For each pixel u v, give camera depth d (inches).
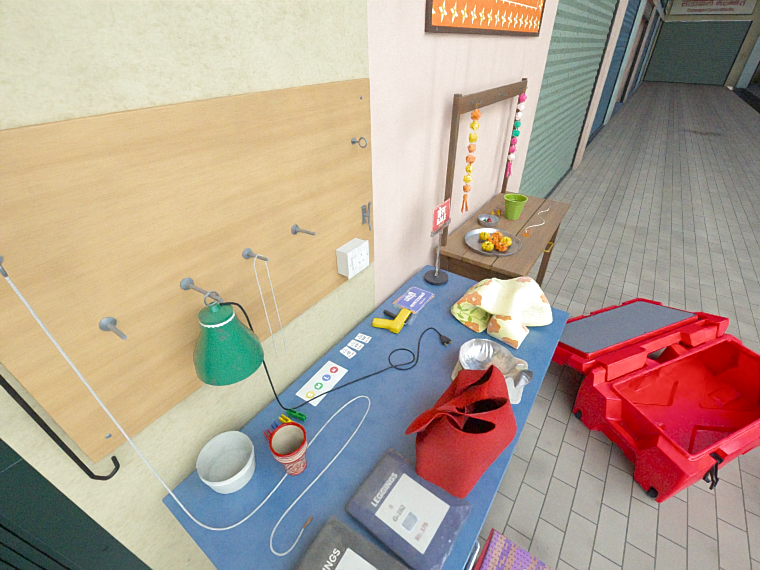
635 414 57.01
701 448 61.03
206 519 28.55
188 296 26.43
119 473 27.07
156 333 25.26
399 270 55.92
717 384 72.44
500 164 81.15
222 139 24.63
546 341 45.15
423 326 47.90
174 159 22.44
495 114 68.32
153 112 20.59
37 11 15.84
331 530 25.99
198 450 33.16
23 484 21.94
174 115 21.59
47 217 18.13
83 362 21.82
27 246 17.83
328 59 30.81
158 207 22.60
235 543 27.13
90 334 21.66
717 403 68.41
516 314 43.70
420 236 58.22
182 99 22.28
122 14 18.42
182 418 30.43
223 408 34.11
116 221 20.87
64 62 17.20
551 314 46.64
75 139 18.05
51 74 16.96
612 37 163.99
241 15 23.52
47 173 17.57
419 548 25.84
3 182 16.34
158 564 33.52
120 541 29.08
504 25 57.65
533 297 46.15
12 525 26.65
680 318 73.45
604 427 63.64
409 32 38.71
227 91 24.49
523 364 38.21
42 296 19.03
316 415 36.65
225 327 24.59
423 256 61.89
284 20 26.19
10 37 15.42
